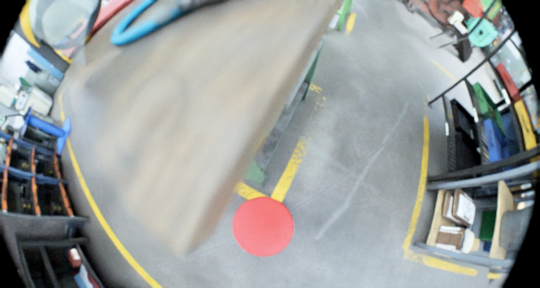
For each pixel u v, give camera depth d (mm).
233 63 79
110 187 967
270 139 805
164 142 65
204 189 57
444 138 908
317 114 1057
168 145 65
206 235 72
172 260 775
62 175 1051
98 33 178
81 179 1011
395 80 1143
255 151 91
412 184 827
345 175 904
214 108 69
